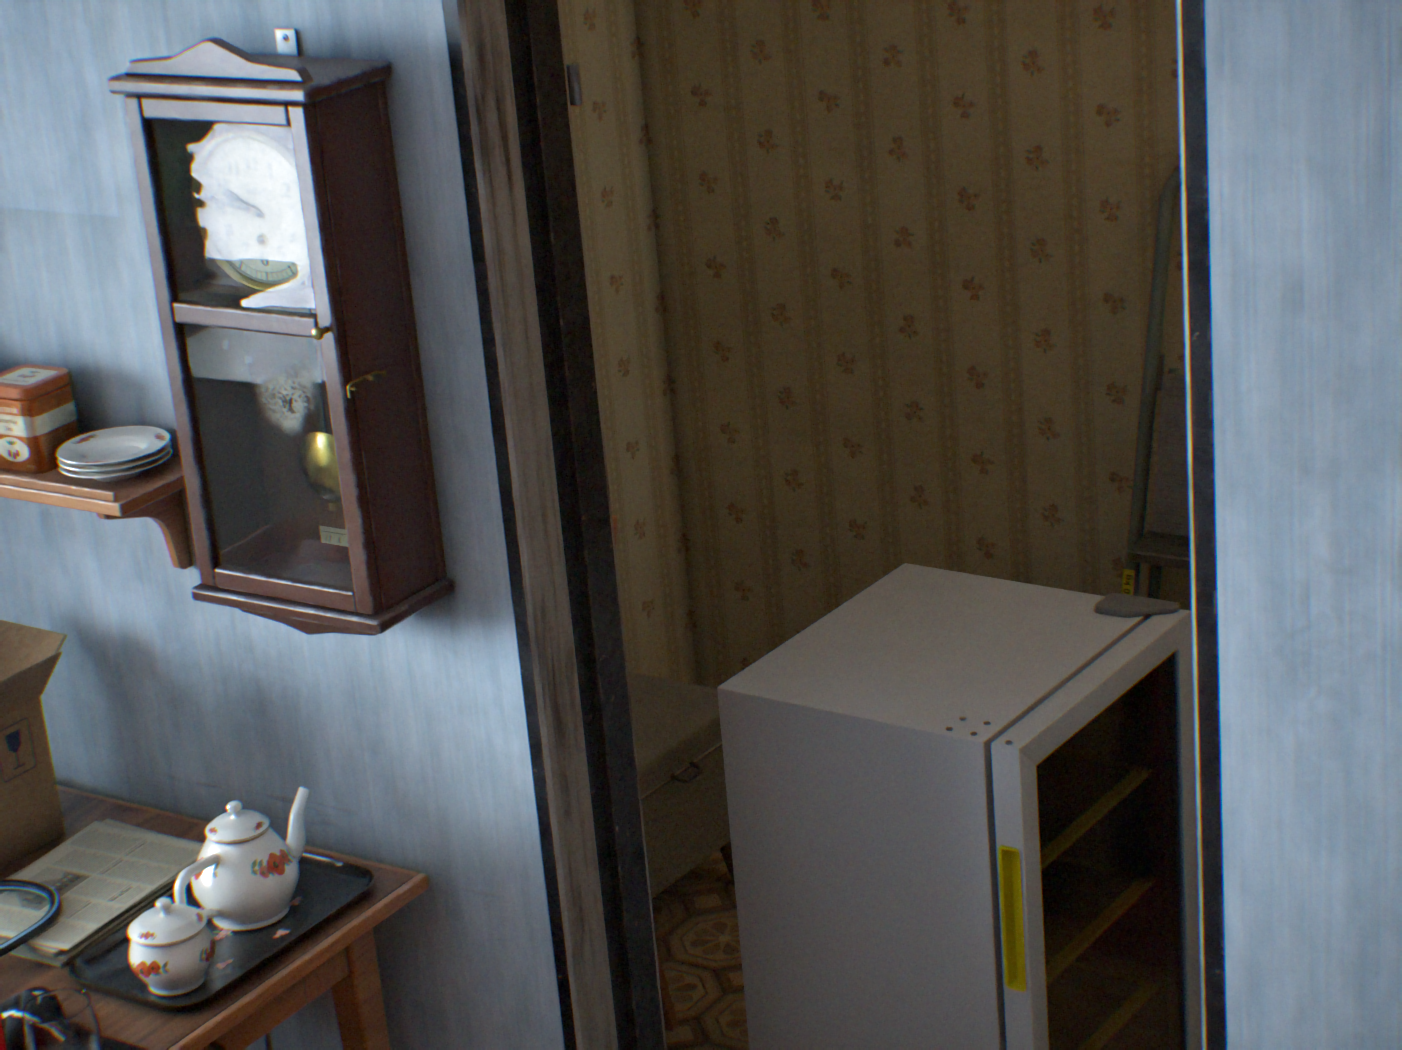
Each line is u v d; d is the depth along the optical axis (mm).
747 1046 4404
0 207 3488
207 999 3148
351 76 3002
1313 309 2554
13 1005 3099
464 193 3064
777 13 4799
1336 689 2675
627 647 5196
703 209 5026
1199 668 2750
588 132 4889
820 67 4789
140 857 3487
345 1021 3458
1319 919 2774
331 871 3442
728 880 4939
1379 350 2532
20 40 3366
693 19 4899
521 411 3159
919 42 4665
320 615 3207
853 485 5051
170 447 3404
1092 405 4719
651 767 4590
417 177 3093
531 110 3109
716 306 5084
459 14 2982
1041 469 4819
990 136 4652
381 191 3089
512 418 3143
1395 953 2739
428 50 3023
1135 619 3714
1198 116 2550
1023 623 3734
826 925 3650
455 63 3008
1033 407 4785
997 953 3505
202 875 3300
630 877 3459
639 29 4970
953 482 4929
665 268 5119
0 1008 3089
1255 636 2704
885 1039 3656
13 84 3399
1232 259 2581
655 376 5164
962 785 3437
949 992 3564
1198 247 2595
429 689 3358
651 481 5196
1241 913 2822
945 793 3457
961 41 4621
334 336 3055
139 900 3382
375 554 3161
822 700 3553
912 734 3457
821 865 3619
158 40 3240
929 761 3455
